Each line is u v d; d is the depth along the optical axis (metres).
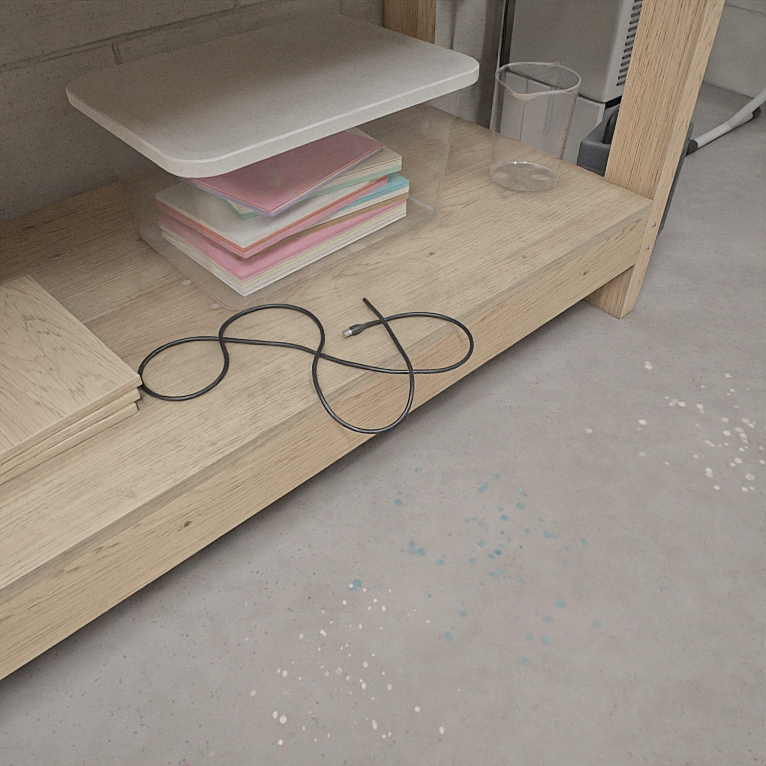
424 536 0.818
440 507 0.848
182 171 0.622
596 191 0.988
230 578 0.778
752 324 1.109
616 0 1.143
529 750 0.641
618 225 0.932
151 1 0.935
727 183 1.466
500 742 0.647
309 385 0.695
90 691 0.684
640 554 0.796
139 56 0.964
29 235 0.913
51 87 0.907
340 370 0.711
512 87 1.394
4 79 0.863
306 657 0.710
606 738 0.648
